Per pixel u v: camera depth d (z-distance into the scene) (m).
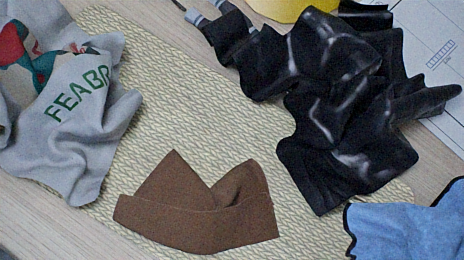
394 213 1.014
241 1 1.113
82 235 0.999
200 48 1.087
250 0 1.107
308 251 1.015
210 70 1.074
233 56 1.025
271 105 1.068
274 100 1.075
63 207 1.007
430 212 1.017
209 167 1.035
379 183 1.045
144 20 1.091
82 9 1.087
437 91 1.022
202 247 0.991
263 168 1.041
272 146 1.051
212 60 1.083
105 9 1.086
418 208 1.025
